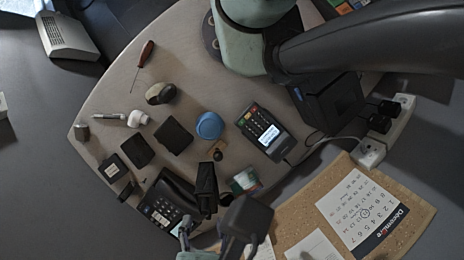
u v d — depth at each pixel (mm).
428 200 141
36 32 264
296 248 293
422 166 197
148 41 320
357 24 71
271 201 492
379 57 68
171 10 325
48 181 218
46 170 227
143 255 354
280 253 307
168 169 434
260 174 493
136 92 369
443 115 189
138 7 845
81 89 553
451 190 98
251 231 73
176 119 407
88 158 385
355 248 200
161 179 399
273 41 210
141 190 445
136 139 365
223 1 169
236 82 406
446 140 158
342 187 339
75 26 546
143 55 326
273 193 516
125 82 355
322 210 331
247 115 391
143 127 397
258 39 213
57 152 297
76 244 191
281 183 529
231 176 478
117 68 340
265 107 436
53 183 232
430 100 250
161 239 474
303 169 509
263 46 217
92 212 310
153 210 425
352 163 368
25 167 154
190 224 181
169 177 409
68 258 141
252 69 224
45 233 125
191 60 373
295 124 465
